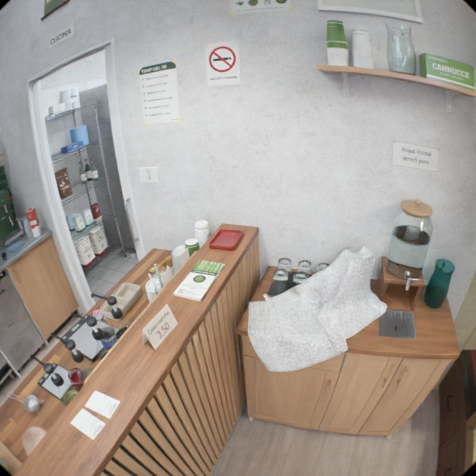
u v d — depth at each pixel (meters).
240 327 1.128
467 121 0.823
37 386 0.821
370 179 1.115
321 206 1.250
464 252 1.070
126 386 0.666
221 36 1.025
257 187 1.314
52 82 2.293
